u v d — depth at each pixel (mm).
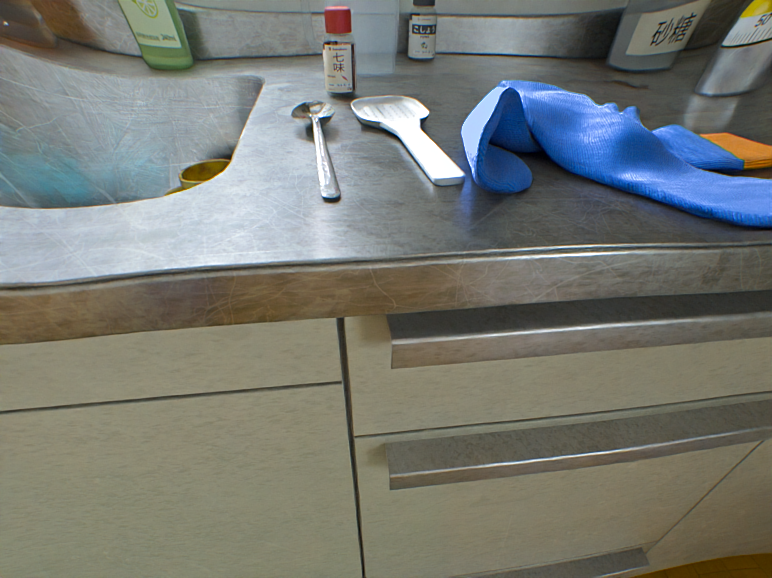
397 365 269
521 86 421
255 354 291
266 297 231
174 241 238
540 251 237
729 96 503
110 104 554
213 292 224
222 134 602
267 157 328
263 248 234
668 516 627
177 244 236
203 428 337
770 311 285
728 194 284
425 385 338
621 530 632
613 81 575
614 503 554
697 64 641
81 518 409
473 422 382
